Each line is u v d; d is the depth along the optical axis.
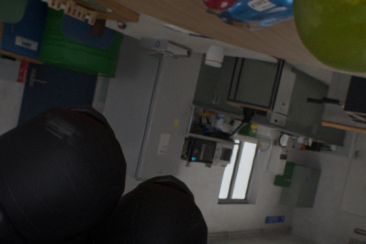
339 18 0.193
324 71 7.225
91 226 0.096
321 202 9.609
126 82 5.140
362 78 3.054
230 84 5.497
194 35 2.314
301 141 8.609
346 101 3.099
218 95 5.886
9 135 0.093
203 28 0.521
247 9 0.330
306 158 9.773
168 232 0.109
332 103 3.282
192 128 6.626
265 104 6.814
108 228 0.112
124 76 5.160
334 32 0.197
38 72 4.603
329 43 0.201
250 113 5.620
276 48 0.545
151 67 4.967
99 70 3.777
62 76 4.824
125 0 0.469
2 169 0.089
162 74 4.904
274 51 0.565
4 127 4.448
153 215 0.110
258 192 8.522
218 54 2.474
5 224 0.089
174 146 5.299
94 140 0.092
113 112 5.214
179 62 5.067
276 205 9.190
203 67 5.540
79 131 0.091
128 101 5.108
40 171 0.088
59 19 3.706
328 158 9.587
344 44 0.198
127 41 5.167
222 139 6.910
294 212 9.901
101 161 0.091
